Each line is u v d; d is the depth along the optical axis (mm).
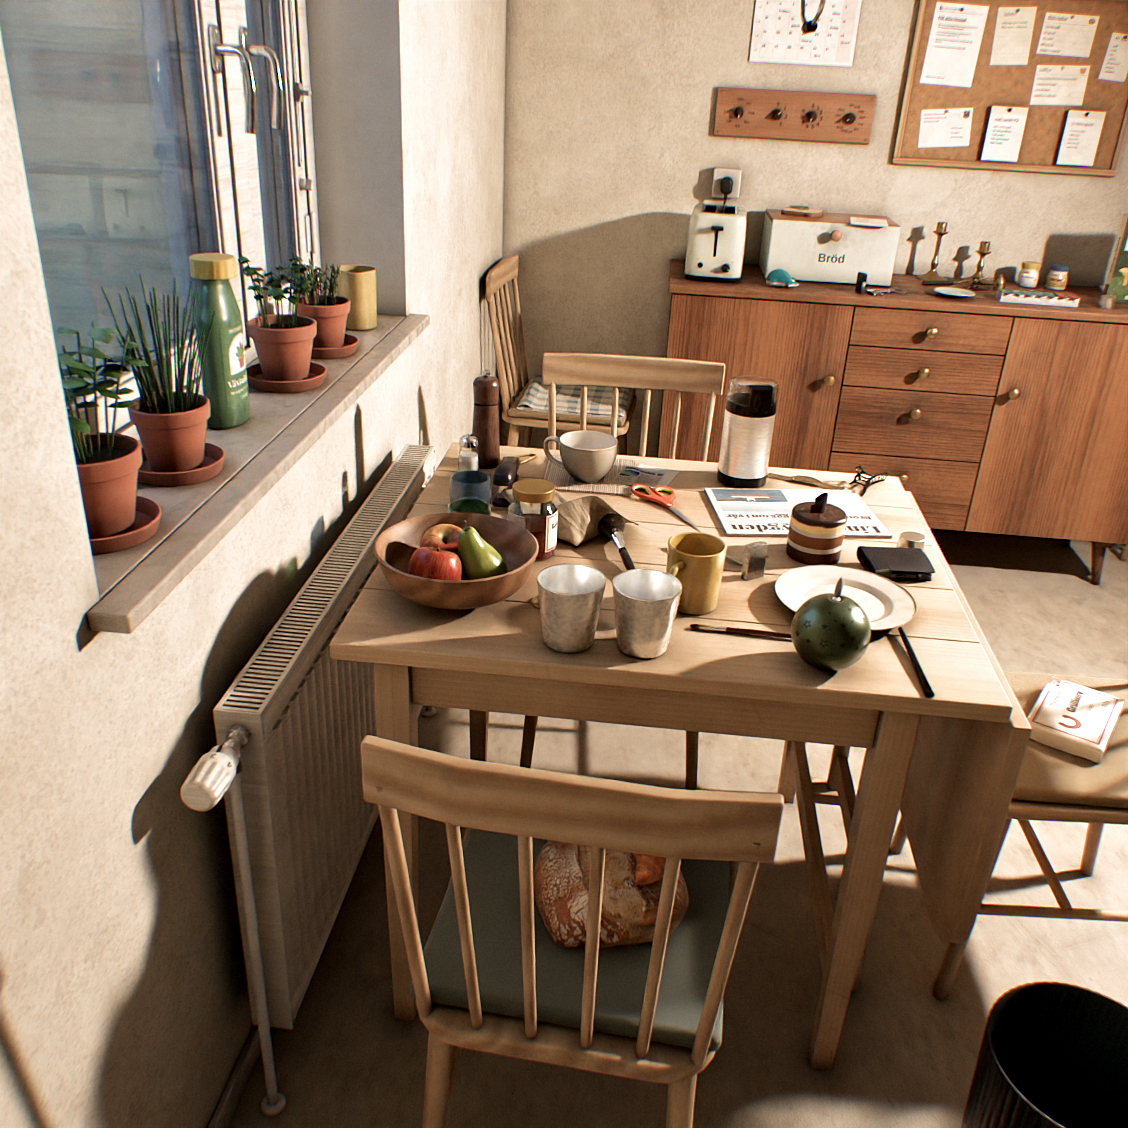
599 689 1412
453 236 2634
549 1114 1585
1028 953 1920
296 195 2039
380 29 1988
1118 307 2991
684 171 3258
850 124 3138
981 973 1872
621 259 3394
